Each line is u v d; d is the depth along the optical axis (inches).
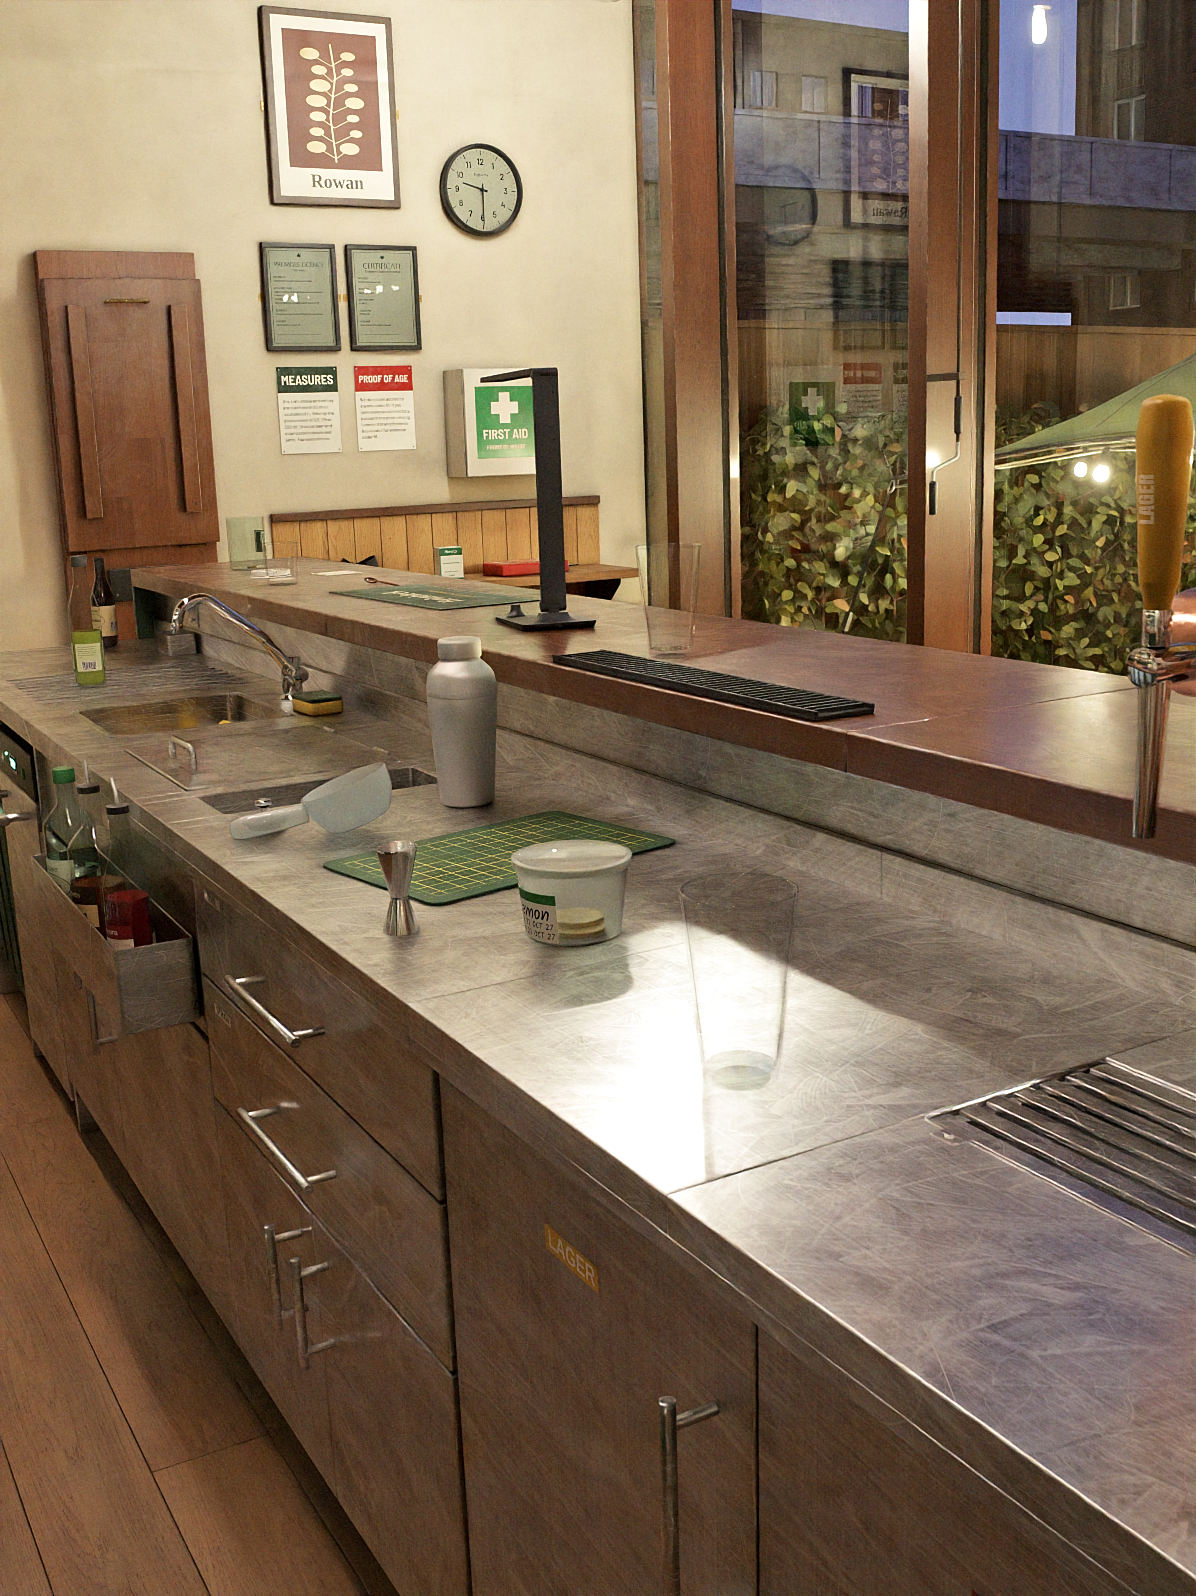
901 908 63.33
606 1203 43.18
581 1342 48.24
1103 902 54.61
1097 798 51.06
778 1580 39.87
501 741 94.06
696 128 200.97
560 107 212.72
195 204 191.02
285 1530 79.94
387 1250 62.56
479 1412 56.80
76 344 182.34
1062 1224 37.87
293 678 117.85
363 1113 62.68
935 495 162.07
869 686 72.63
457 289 210.15
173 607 157.40
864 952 58.18
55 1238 110.87
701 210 203.53
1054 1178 40.34
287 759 97.06
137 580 159.23
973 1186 39.97
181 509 193.13
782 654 83.83
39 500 188.27
